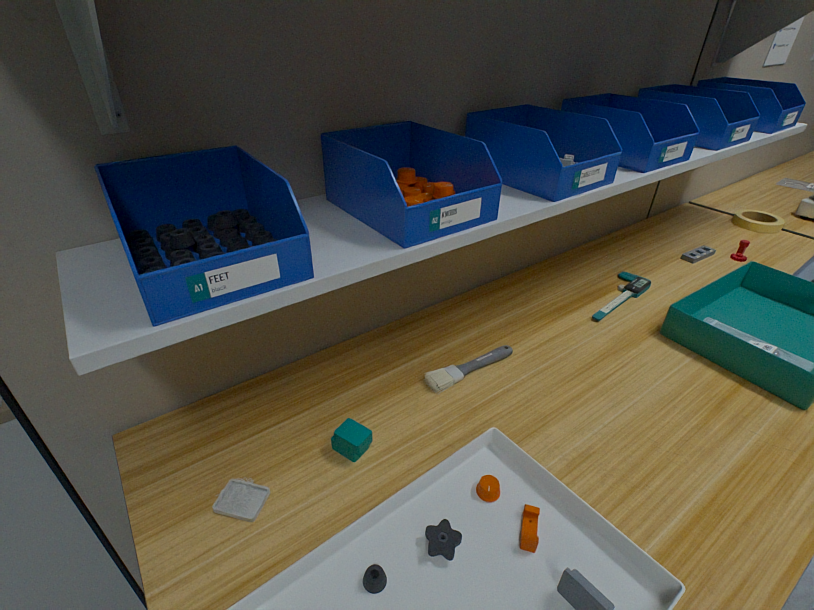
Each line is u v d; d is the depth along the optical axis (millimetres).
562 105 783
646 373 695
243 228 494
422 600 422
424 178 614
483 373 693
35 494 672
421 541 469
